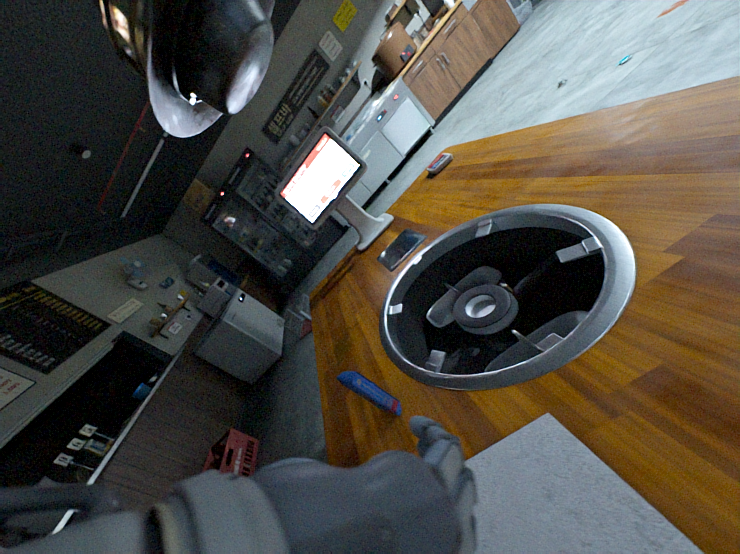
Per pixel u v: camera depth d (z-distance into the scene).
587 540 0.187
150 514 0.081
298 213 0.853
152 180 3.554
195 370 2.615
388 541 0.081
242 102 0.327
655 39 1.282
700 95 0.312
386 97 2.966
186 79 0.276
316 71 3.399
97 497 0.067
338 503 0.083
